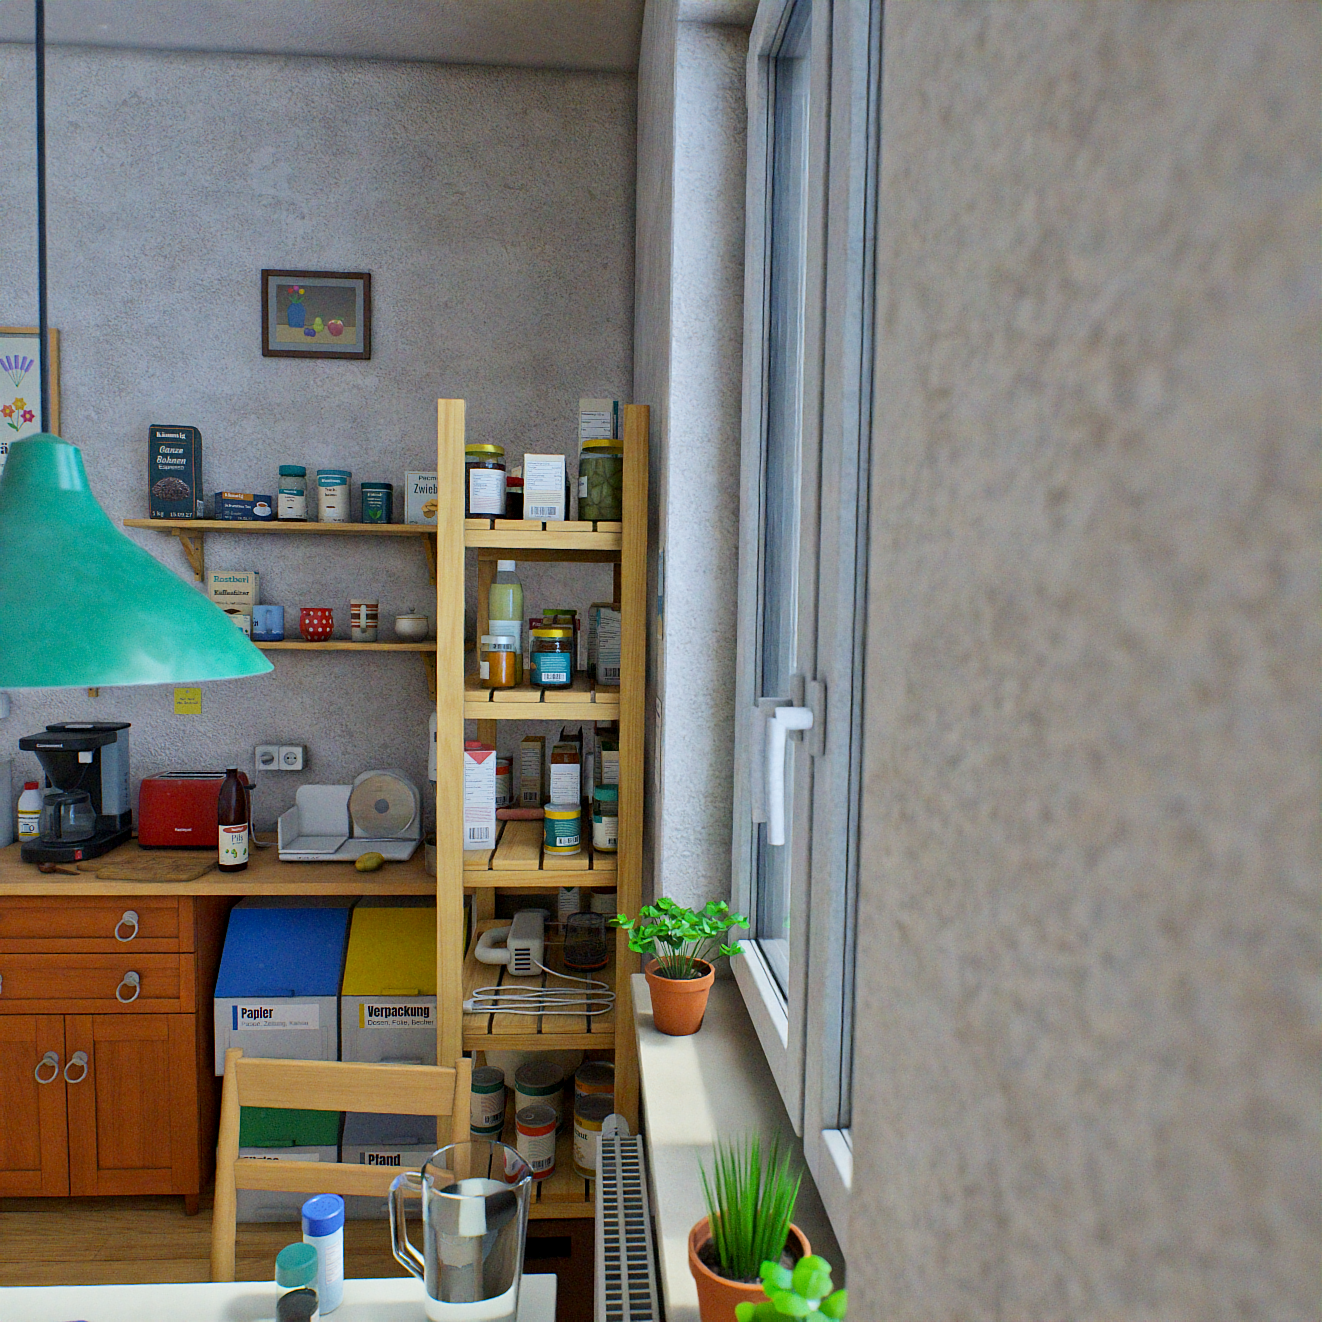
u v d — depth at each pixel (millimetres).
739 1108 1156
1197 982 186
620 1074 1719
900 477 371
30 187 2635
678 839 1537
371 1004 2364
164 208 2664
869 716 408
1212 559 184
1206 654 185
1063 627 242
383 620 2778
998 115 283
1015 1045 265
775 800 925
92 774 2545
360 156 2693
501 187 2725
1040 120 256
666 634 1516
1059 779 243
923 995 338
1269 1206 165
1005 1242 269
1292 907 161
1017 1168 263
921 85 351
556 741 2836
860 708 900
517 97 2713
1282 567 165
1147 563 205
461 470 1633
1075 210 237
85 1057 2298
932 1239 326
